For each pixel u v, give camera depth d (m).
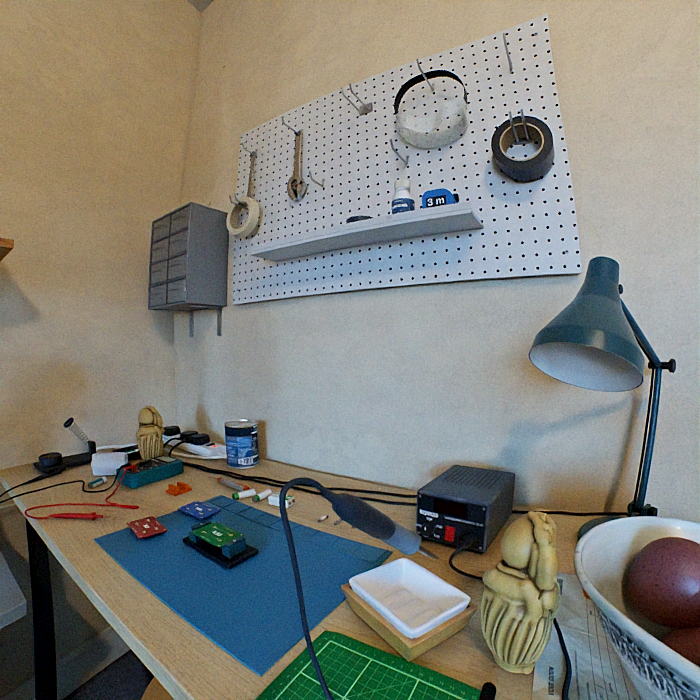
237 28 1.128
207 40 1.232
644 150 0.532
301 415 0.956
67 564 0.428
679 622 0.221
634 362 0.293
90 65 0.938
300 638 0.327
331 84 0.896
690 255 0.504
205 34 1.241
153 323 1.201
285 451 0.989
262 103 1.040
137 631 0.319
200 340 1.185
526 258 0.641
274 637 0.326
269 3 1.038
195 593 0.389
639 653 0.181
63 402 0.922
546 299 0.644
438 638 0.304
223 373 1.122
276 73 1.010
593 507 0.591
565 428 0.626
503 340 0.690
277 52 1.011
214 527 0.520
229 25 1.155
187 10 1.211
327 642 0.321
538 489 0.649
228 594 0.395
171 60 1.170
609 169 0.566
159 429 0.888
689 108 0.495
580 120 0.586
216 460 0.968
